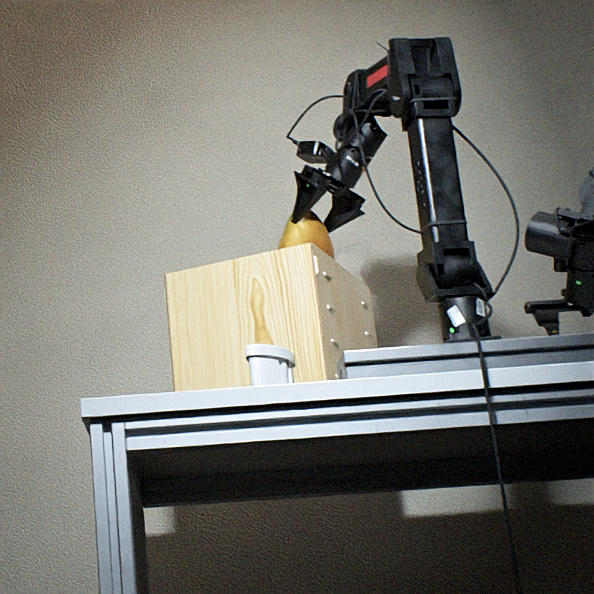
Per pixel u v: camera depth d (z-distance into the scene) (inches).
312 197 75.22
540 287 95.48
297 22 104.30
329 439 60.19
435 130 64.54
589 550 89.35
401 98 65.15
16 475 95.04
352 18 103.92
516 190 98.01
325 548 91.18
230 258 98.62
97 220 100.69
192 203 100.33
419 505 91.45
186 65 104.10
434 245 62.58
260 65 103.44
